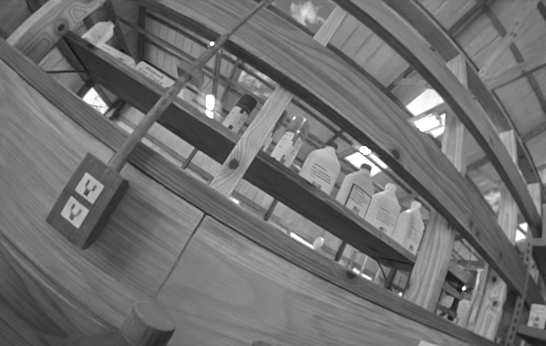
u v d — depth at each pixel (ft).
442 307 7.704
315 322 1.092
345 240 2.370
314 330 1.081
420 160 1.435
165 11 1.175
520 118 7.469
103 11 9.154
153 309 0.483
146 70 1.655
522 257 13.044
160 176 1.008
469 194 1.589
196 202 1.033
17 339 0.521
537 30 4.587
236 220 1.068
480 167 10.088
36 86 0.879
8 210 0.755
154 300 0.907
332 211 1.709
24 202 0.795
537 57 2.666
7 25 4.778
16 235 0.749
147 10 11.841
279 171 1.561
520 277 1.820
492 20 5.535
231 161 1.180
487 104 2.776
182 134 2.022
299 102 13.556
